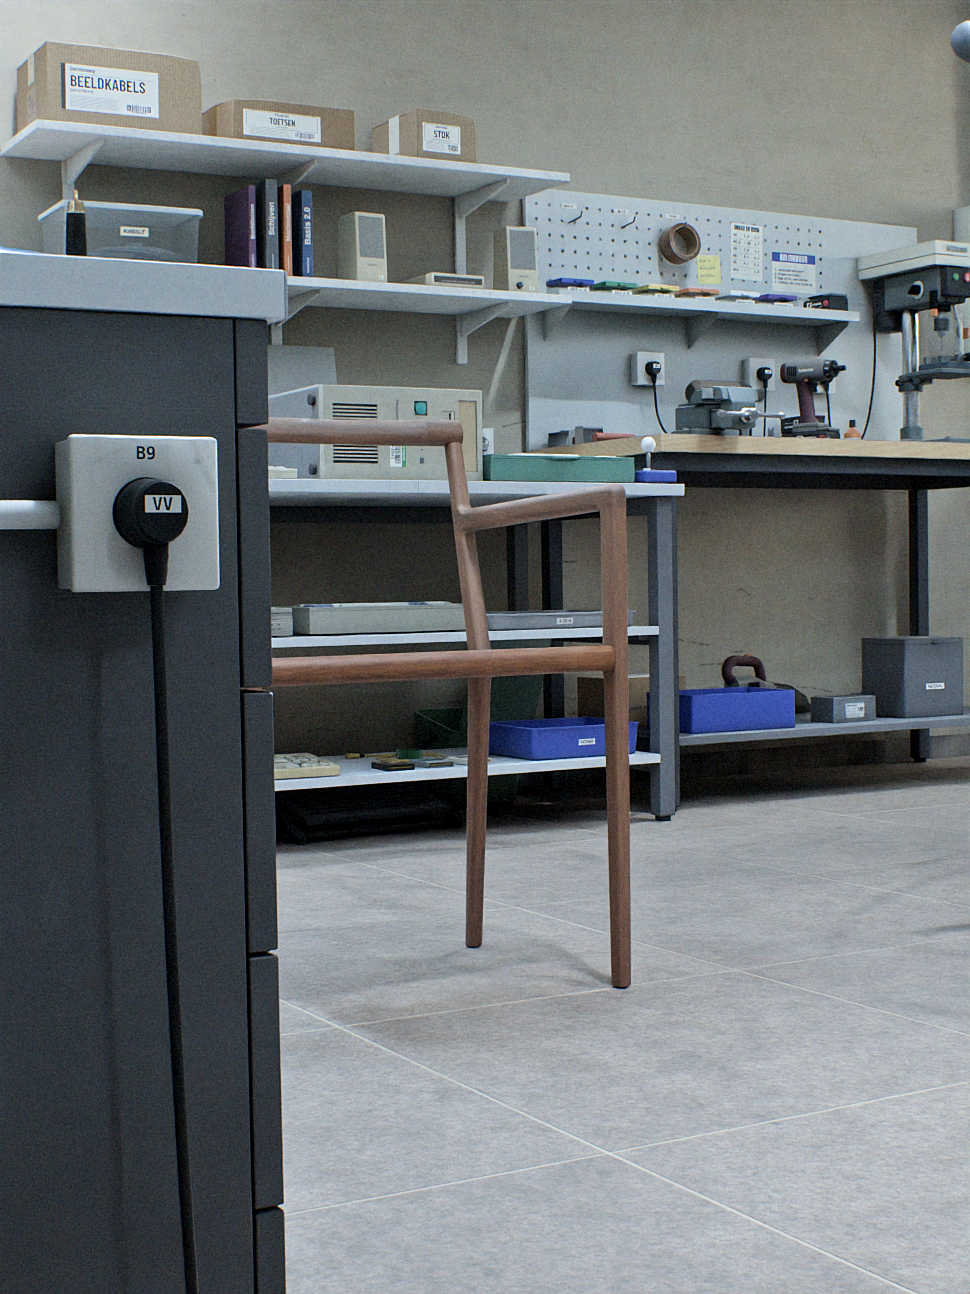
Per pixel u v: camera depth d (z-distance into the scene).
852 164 5.285
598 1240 1.541
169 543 1.031
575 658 2.424
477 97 4.695
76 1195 1.056
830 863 3.530
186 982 1.085
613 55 4.888
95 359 1.050
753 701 4.503
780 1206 1.616
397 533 4.615
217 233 4.369
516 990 2.489
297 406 3.890
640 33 4.928
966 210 5.425
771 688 4.645
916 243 5.376
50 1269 1.049
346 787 4.125
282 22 4.434
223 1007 1.097
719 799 4.565
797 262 5.167
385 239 4.580
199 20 4.333
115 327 1.056
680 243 4.976
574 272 4.818
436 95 4.639
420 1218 1.602
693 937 2.833
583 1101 1.955
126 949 1.067
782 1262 1.483
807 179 5.208
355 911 3.102
